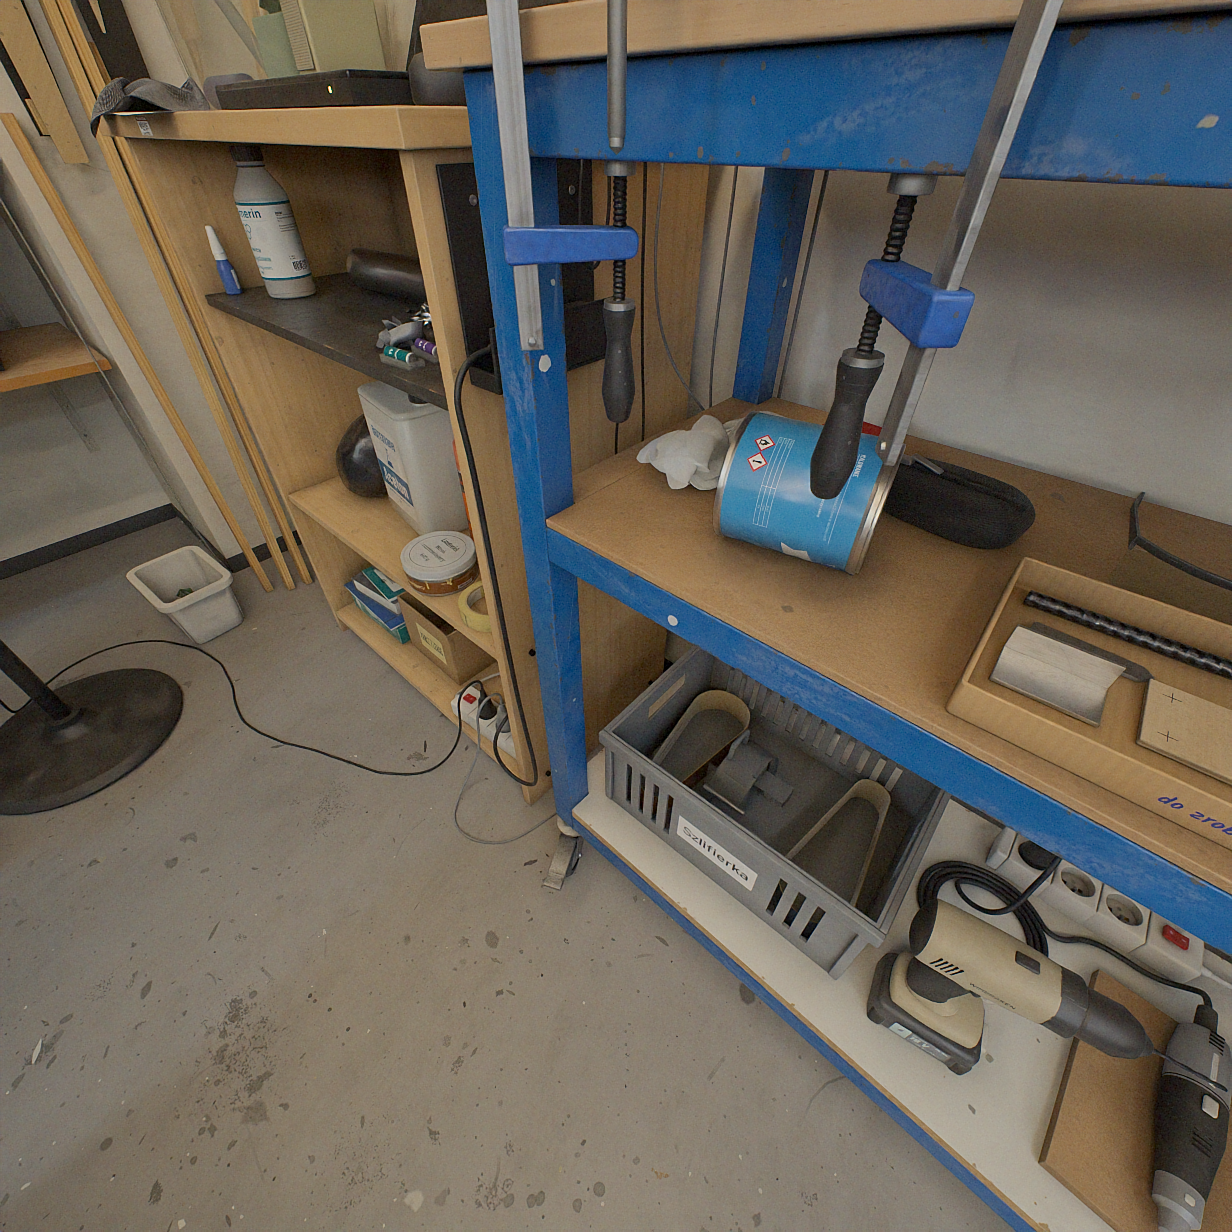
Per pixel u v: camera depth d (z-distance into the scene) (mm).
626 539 499
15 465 1543
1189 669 376
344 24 726
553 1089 767
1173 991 691
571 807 871
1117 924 712
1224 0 154
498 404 603
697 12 238
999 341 604
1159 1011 662
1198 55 166
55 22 972
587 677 1021
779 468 413
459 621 892
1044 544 492
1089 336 554
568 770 804
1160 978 692
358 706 1270
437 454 970
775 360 719
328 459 1227
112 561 1690
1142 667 372
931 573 461
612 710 1164
